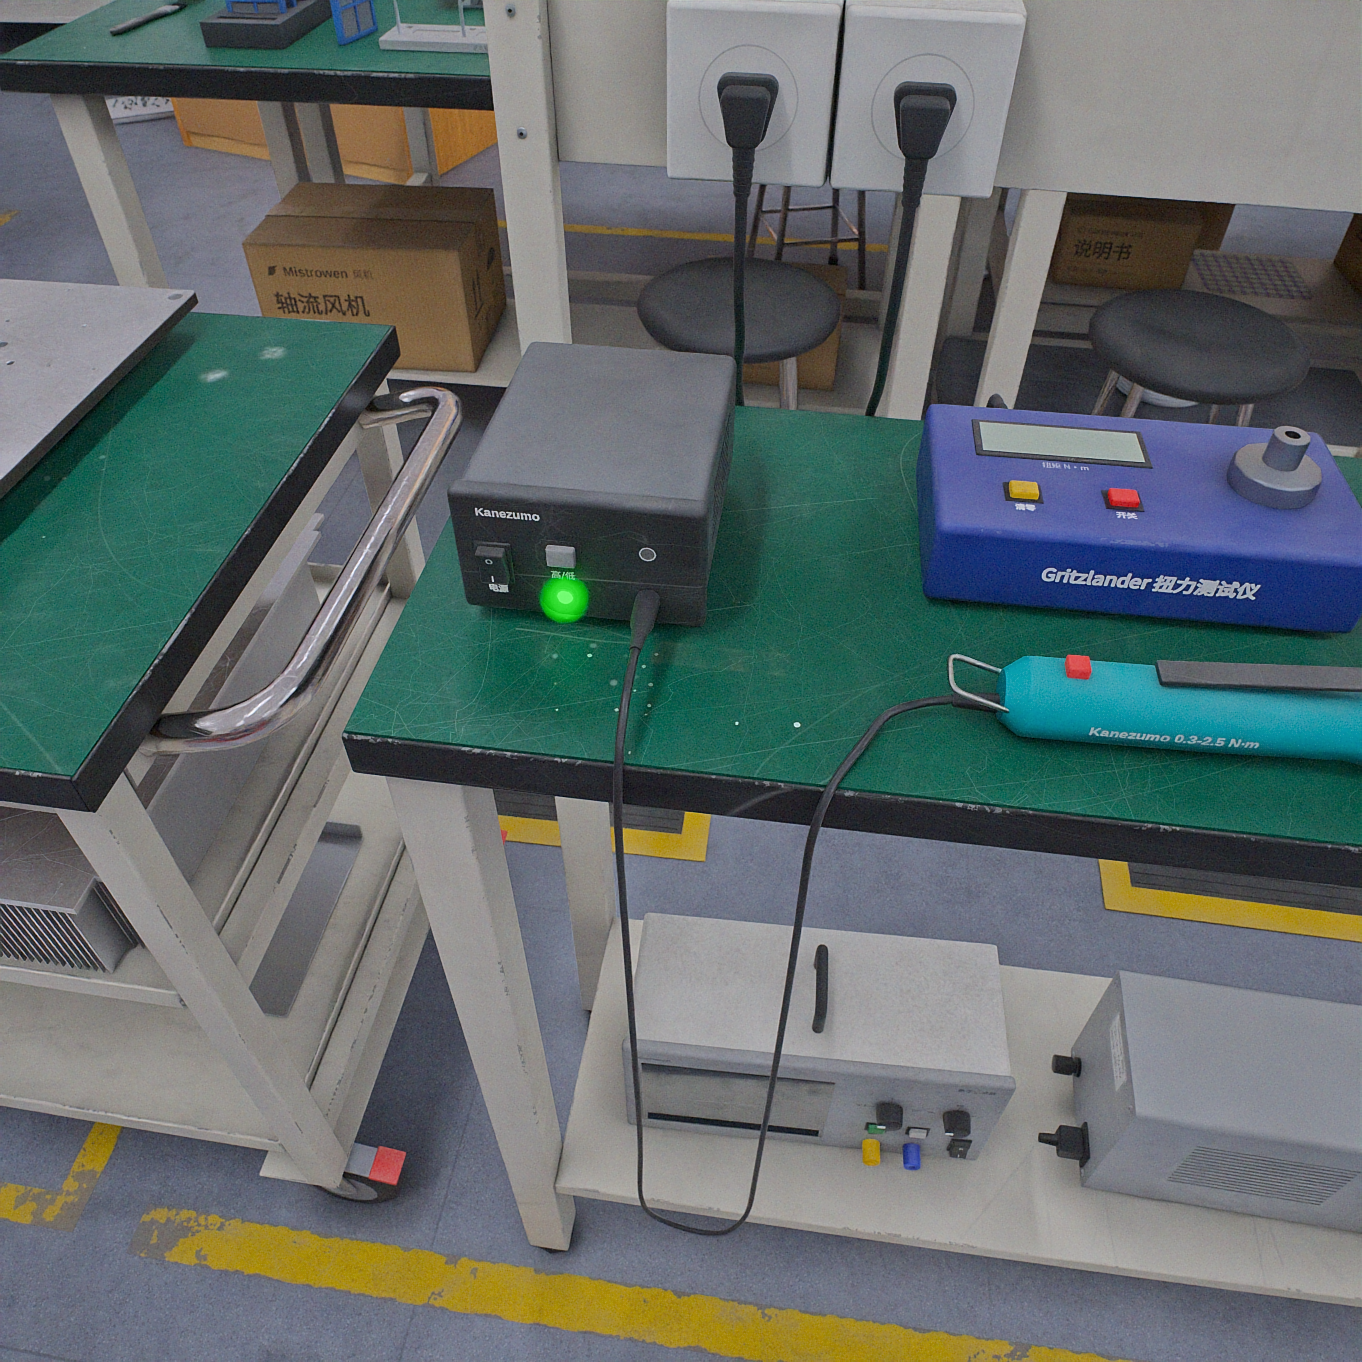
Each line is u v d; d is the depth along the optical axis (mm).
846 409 1855
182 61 1325
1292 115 534
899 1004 875
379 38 1397
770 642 540
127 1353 1000
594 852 1005
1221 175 559
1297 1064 833
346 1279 1049
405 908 1113
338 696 954
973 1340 1014
